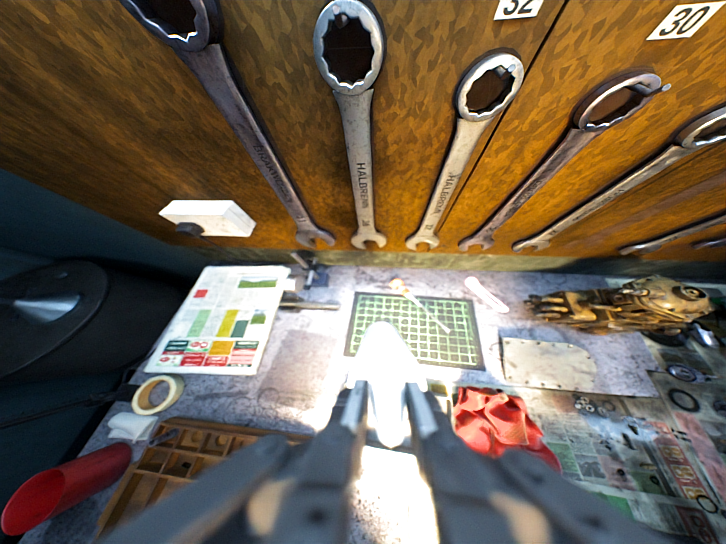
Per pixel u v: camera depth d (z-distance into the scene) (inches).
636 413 15.74
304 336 21.04
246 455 2.08
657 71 6.08
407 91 7.02
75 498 13.18
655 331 16.30
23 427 34.11
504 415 15.49
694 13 5.00
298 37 5.94
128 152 10.46
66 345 24.09
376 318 21.55
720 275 20.68
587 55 5.86
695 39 5.43
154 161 10.92
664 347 18.23
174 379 18.75
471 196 11.72
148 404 18.23
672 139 7.87
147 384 18.54
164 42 6.26
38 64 7.06
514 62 5.73
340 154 9.64
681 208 11.40
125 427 16.77
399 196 12.14
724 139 7.77
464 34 5.64
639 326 15.72
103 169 11.79
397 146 9.03
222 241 20.40
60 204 17.84
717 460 14.02
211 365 18.71
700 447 14.45
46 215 20.02
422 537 12.93
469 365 18.39
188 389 18.86
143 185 12.91
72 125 9.22
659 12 5.05
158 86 7.44
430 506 13.67
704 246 14.02
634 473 13.93
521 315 20.82
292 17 5.57
